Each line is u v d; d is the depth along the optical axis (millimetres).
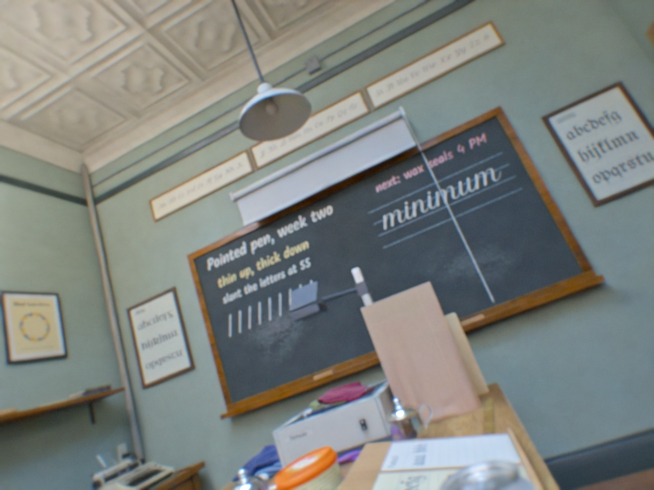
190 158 3129
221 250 2877
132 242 3152
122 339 3013
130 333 3001
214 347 2736
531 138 2387
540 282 2220
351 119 2749
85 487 2366
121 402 2833
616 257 2145
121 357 2916
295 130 2242
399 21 2795
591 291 2151
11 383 2231
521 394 2162
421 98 2642
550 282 2205
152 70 2819
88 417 2562
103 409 2682
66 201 3125
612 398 2038
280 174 2664
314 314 1299
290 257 2704
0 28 2196
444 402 1090
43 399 2353
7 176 2708
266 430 2551
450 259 2388
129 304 3052
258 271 2757
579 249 2178
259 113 2146
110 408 2733
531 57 2474
